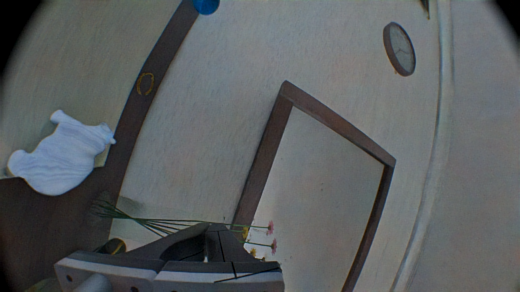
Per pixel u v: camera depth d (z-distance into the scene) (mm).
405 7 819
